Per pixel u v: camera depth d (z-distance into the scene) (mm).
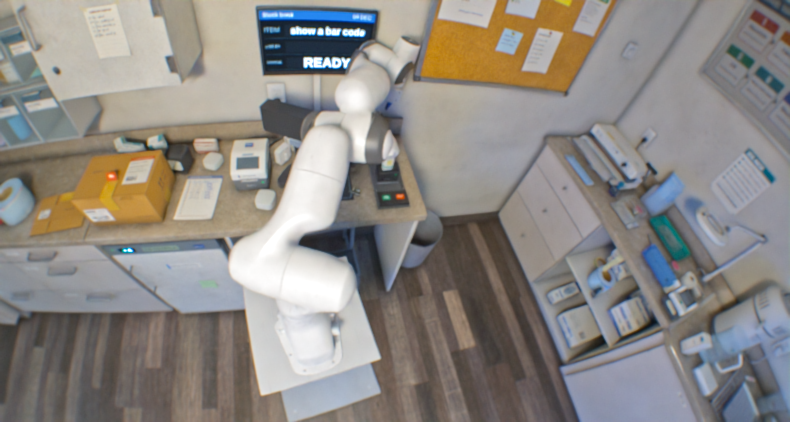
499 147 1702
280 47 907
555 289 1930
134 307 1284
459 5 978
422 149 1572
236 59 957
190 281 1170
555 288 1935
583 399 1387
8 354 945
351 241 1677
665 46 1294
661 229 1365
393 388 1485
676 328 981
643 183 1588
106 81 644
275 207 1035
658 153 1486
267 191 1034
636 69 1405
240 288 1321
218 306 1447
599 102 1569
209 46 888
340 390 1420
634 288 1583
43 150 894
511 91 1380
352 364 748
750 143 961
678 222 1369
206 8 788
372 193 1159
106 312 1347
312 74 1018
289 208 515
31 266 811
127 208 804
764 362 819
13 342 1001
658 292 1090
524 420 1451
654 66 1407
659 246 1280
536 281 1939
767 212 897
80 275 948
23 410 815
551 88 1395
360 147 624
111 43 575
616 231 1284
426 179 1786
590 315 1726
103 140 989
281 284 497
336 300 504
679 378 868
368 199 1136
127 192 773
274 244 504
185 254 1000
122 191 771
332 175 538
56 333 1157
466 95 1346
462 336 1741
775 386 733
